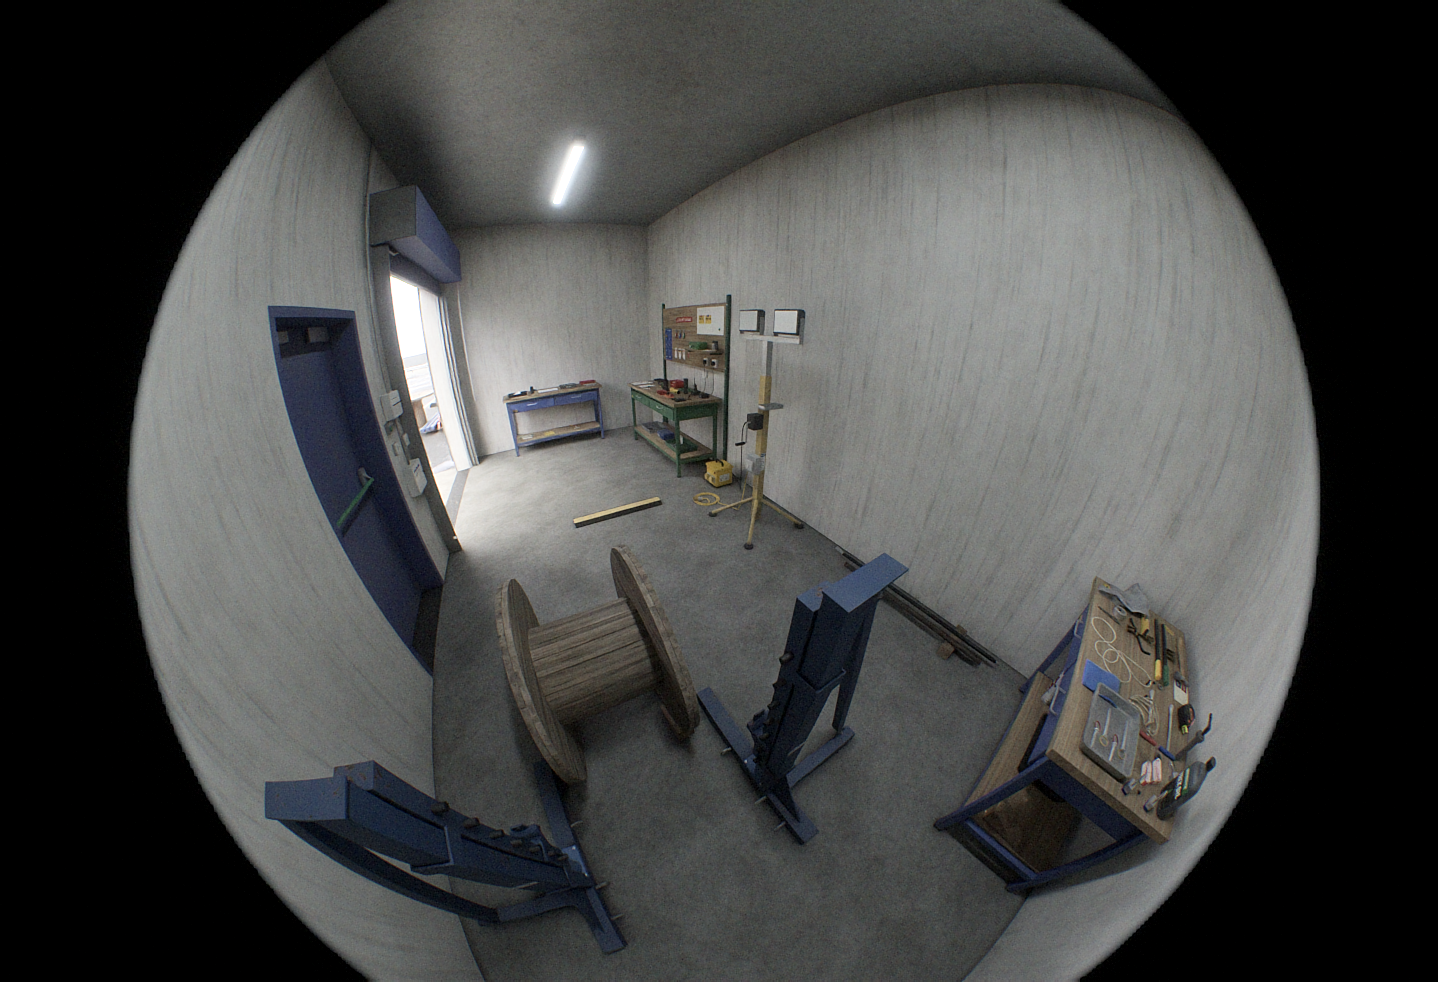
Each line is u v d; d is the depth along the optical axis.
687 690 1.051
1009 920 0.432
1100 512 1.103
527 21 0.453
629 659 1.185
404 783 0.294
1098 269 0.806
